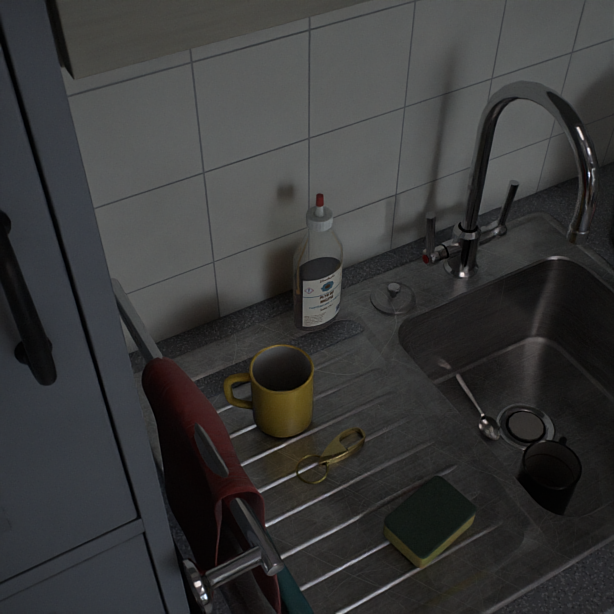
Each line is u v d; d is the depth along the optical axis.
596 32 1.223
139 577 0.681
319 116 1.055
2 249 0.382
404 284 1.243
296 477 1.022
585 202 0.964
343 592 0.919
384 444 1.056
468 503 0.958
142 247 1.046
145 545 0.655
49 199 0.408
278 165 1.073
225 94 0.960
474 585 0.918
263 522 0.753
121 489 0.589
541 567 0.931
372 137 1.127
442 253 1.214
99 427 0.533
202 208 1.055
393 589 0.921
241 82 0.961
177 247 1.076
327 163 1.116
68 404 0.504
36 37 0.349
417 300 1.227
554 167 1.392
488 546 0.957
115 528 0.620
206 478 0.743
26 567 0.591
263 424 1.048
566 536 0.959
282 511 0.989
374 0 0.981
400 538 0.930
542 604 0.905
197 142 0.984
